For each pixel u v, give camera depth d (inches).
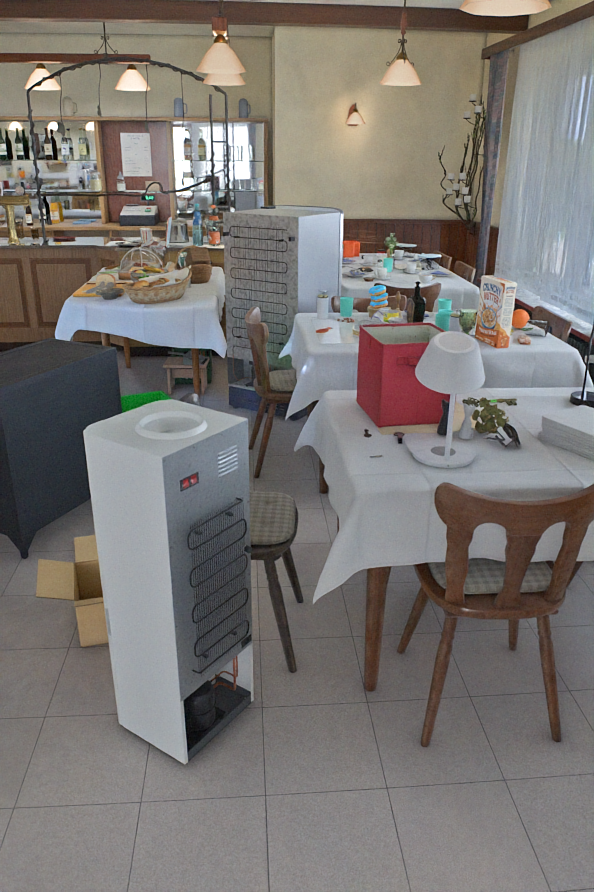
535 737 81.58
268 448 161.49
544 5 95.61
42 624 100.16
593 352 170.26
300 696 87.56
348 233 281.57
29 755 78.12
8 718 83.24
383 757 78.70
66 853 67.05
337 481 88.09
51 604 104.66
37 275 226.02
